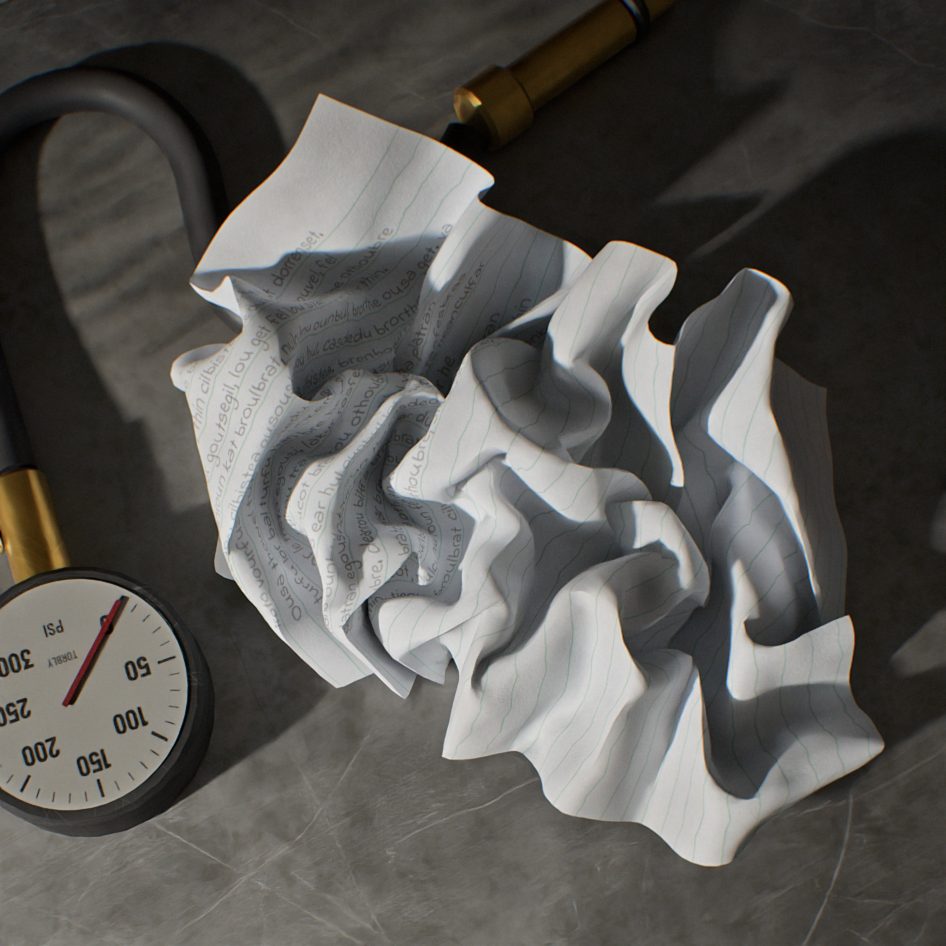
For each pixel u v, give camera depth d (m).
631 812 0.469
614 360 0.475
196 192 0.502
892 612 0.482
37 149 0.522
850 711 0.469
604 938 0.469
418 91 0.519
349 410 0.470
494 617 0.449
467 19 0.523
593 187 0.511
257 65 0.524
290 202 0.468
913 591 0.483
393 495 0.468
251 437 0.445
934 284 0.500
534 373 0.483
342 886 0.474
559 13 0.523
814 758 0.449
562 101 0.517
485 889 0.473
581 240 0.508
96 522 0.497
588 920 0.470
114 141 0.521
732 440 0.461
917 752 0.475
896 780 0.473
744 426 0.455
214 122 0.520
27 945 0.475
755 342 0.453
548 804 0.476
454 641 0.470
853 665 0.480
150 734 0.461
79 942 0.474
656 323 0.502
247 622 0.490
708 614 0.478
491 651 0.453
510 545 0.456
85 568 0.473
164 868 0.477
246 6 0.528
